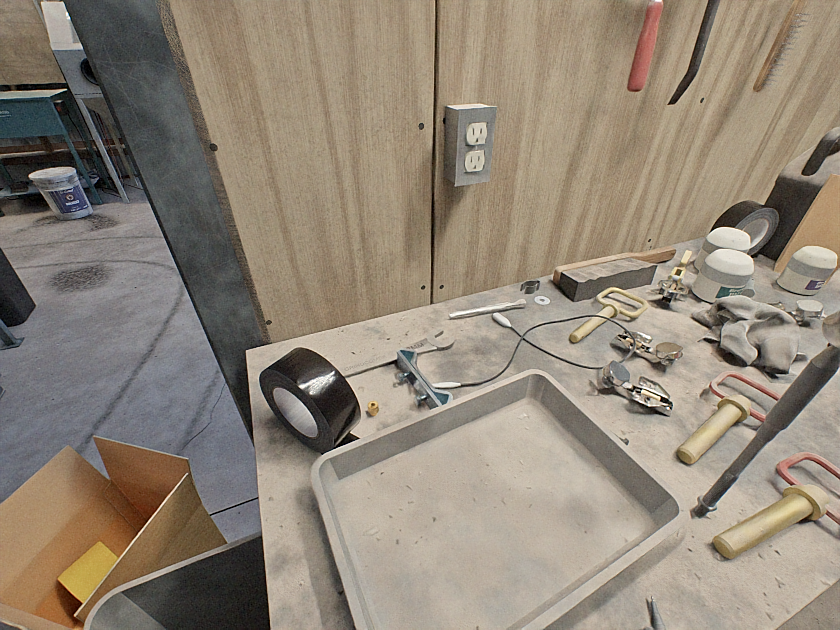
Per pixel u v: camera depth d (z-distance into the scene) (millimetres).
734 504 447
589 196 791
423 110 567
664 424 538
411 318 736
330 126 530
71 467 1026
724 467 485
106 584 781
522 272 836
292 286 639
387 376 613
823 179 807
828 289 818
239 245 569
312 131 525
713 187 936
